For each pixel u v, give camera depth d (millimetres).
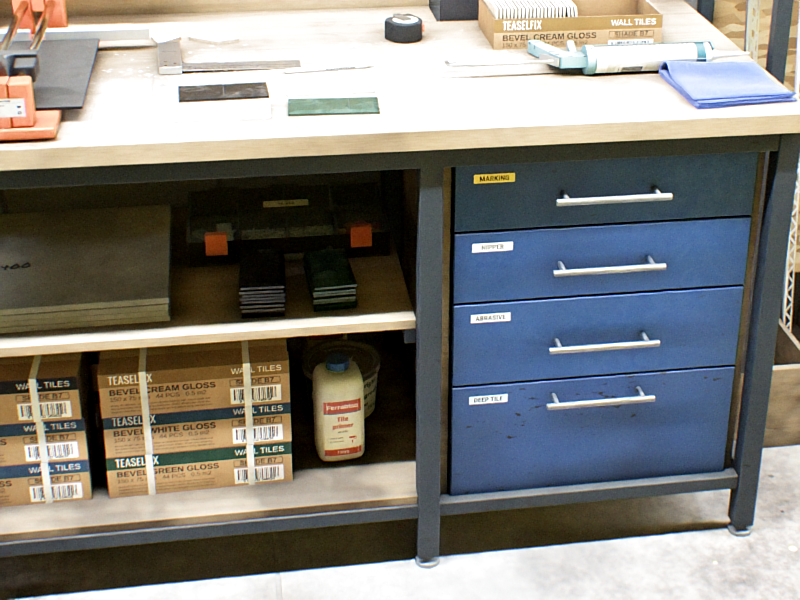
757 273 2441
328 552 2575
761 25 2991
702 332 2466
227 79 2373
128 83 2343
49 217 2614
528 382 2445
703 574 2538
